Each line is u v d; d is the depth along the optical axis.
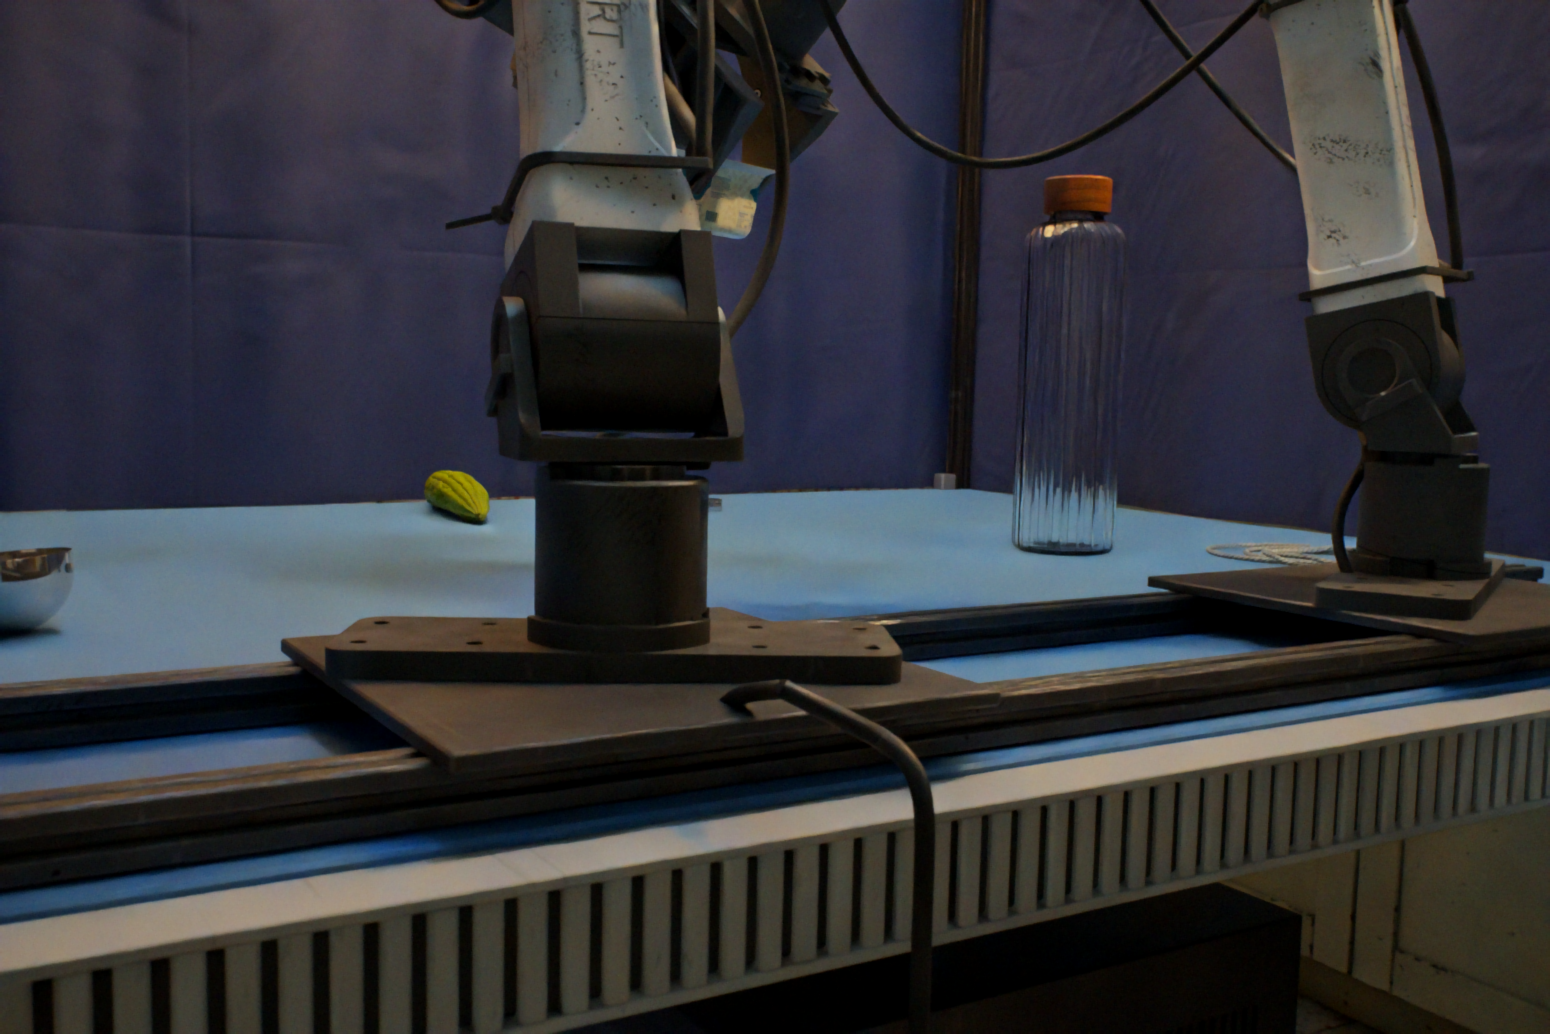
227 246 1.345
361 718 0.560
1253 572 0.846
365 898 0.380
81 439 1.299
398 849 0.410
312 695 0.553
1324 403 0.776
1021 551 1.150
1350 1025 2.004
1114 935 0.953
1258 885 2.102
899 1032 0.824
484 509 1.248
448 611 0.808
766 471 1.678
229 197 1.340
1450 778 0.610
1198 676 0.586
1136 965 0.918
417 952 0.386
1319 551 1.174
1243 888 2.119
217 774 0.406
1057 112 1.659
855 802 0.476
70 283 1.283
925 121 1.735
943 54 1.748
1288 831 0.559
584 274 0.528
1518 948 1.755
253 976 0.361
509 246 0.557
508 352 0.522
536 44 0.552
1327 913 1.989
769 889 0.438
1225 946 0.960
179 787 0.393
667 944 0.422
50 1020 0.341
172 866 0.390
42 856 0.373
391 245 1.431
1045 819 0.498
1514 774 0.635
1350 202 0.771
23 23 1.240
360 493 1.423
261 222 1.349
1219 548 1.199
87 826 0.377
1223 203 1.442
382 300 1.429
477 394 1.481
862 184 1.705
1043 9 1.670
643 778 0.460
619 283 0.529
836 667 0.514
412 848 0.412
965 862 0.477
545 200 0.527
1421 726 0.601
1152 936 0.953
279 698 0.547
